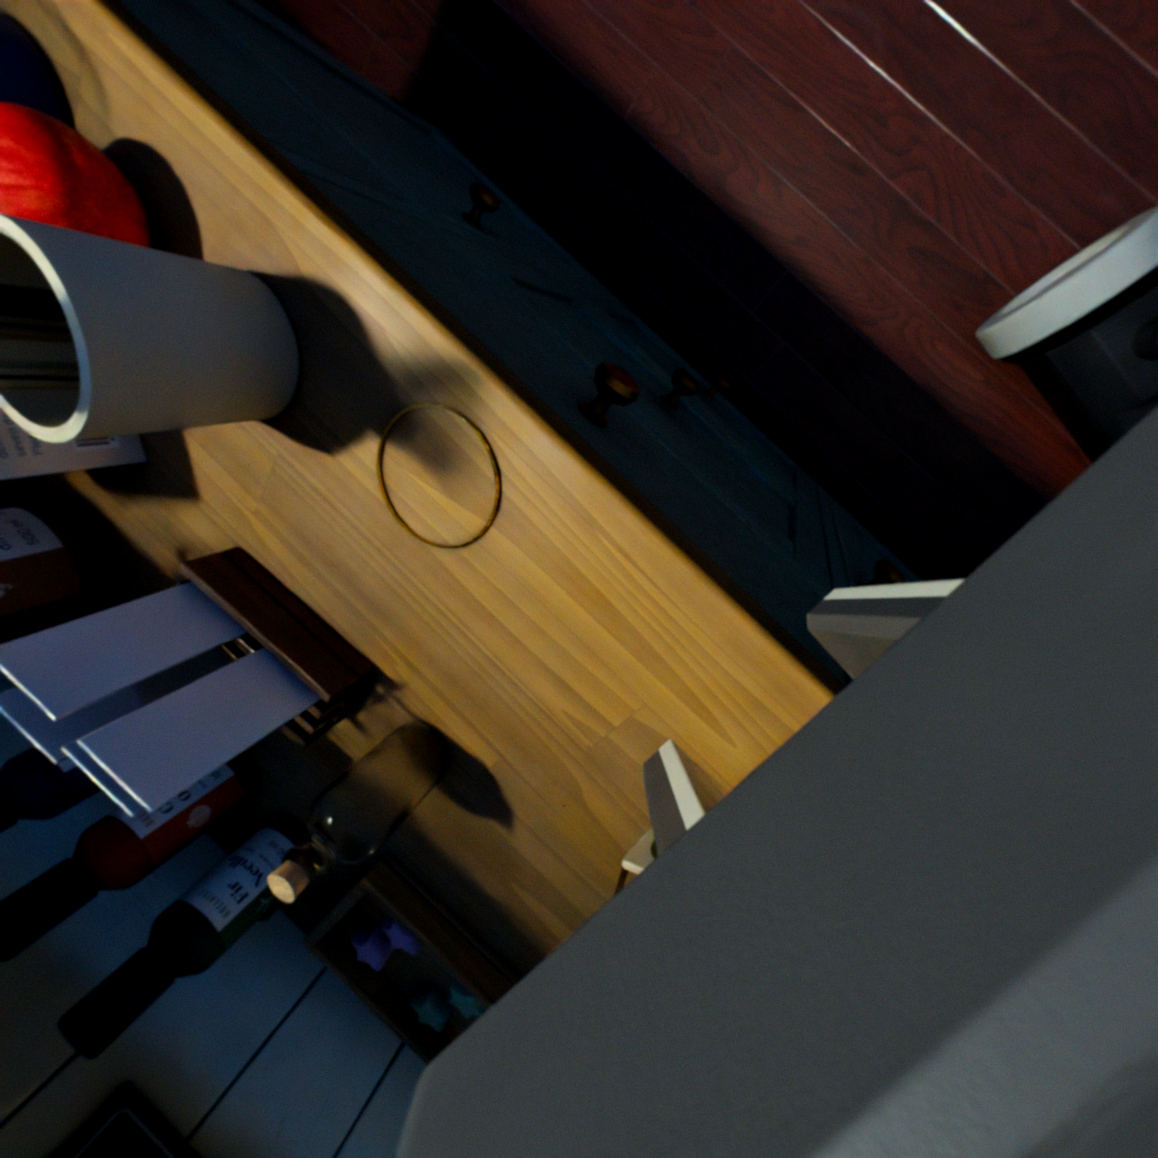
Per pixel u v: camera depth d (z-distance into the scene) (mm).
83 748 213
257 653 282
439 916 353
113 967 371
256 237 238
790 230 857
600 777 272
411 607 280
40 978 349
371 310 229
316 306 239
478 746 297
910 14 728
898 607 71
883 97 765
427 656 288
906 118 764
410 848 354
